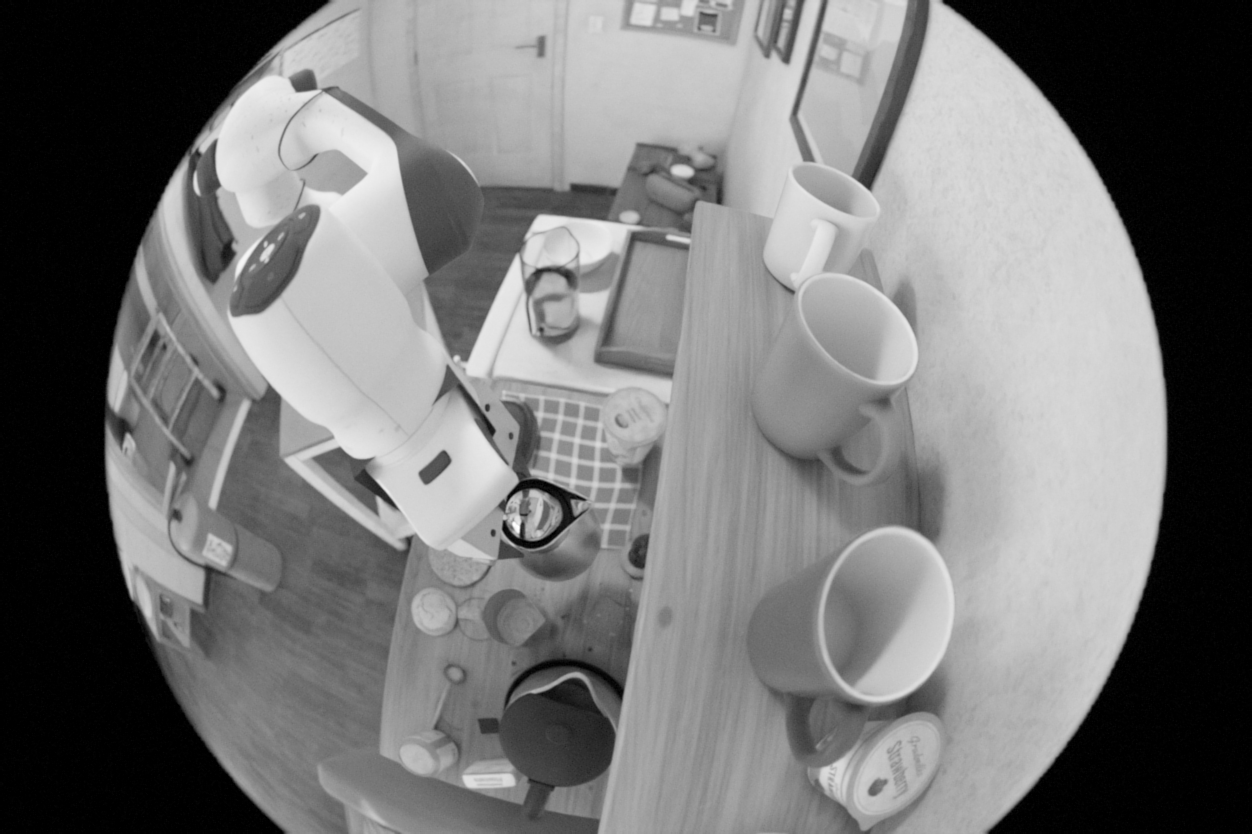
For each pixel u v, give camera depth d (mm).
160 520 845
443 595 621
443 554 653
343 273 163
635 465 751
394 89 1659
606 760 368
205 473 1440
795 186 288
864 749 155
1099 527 101
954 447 255
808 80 594
